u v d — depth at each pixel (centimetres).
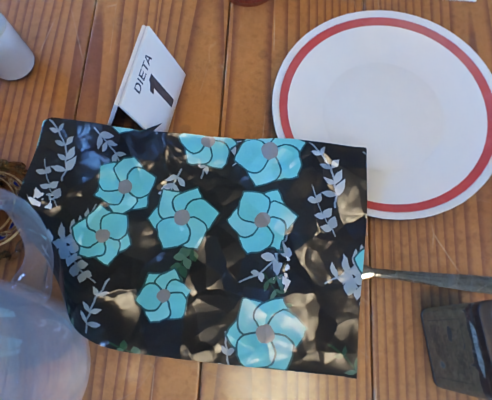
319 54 38.3
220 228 35.1
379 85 38.4
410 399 31.8
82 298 32.9
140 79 33.5
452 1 41.6
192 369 32.3
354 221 33.5
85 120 37.9
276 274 33.2
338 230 33.5
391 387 32.1
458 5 41.5
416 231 35.3
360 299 33.8
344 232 33.5
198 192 36.0
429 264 34.6
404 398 31.9
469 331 26.8
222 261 34.3
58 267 28.8
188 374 32.2
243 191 35.6
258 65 39.6
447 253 34.9
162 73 36.0
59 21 40.8
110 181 36.2
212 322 33.0
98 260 34.4
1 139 37.4
